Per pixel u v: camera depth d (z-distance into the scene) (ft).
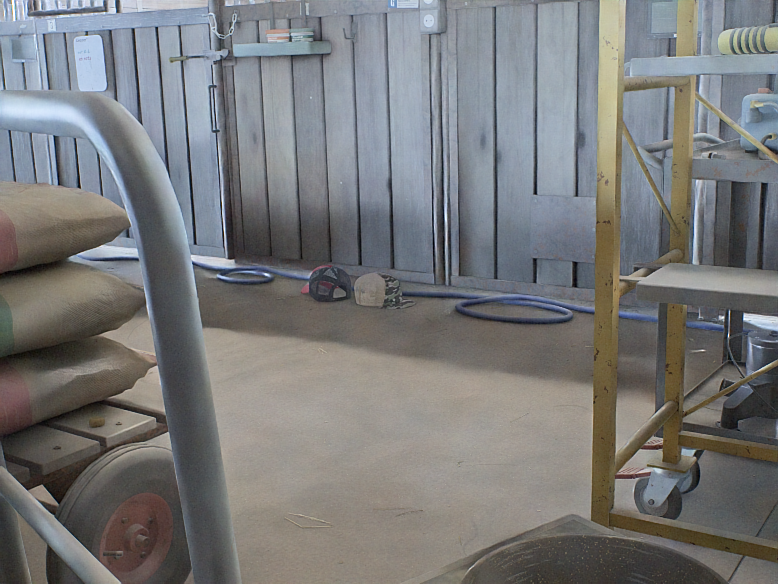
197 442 1.840
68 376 5.710
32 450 5.437
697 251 12.128
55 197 5.813
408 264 14.706
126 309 5.830
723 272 5.604
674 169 6.309
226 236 16.241
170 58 15.801
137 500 5.736
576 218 13.110
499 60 13.255
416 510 7.247
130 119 1.799
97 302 5.675
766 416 7.139
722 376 8.196
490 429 8.790
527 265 13.646
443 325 12.284
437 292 13.741
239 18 15.436
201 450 1.848
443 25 13.470
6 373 5.501
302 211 15.568
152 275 1.754
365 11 14.194
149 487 5.743
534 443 8.442
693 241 12.343
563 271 13.379
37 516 2.992
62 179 18.148
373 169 14.686
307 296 14.025
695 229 12.101
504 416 9.100
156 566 5.882
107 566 5.606
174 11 15.859
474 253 14.061
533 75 13.042
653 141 12.367
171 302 1.766
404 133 14.287
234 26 15.549
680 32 6.119
